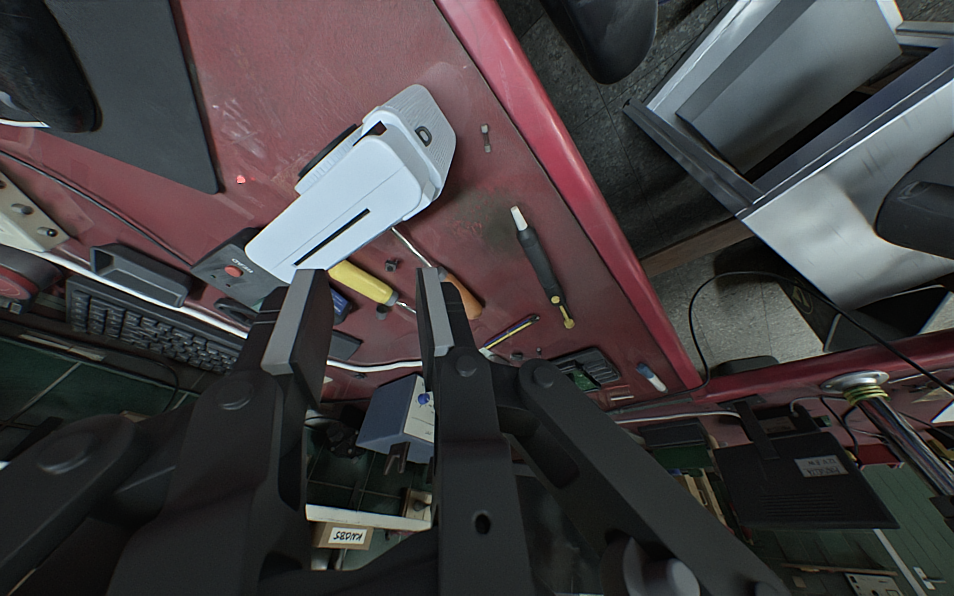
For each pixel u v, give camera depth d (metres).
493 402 0.059
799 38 0.549
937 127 0.308
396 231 0.290
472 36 0.181
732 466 0.514
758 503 0.461
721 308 1.494
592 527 0.060
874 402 0.431
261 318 0.070
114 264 0.364
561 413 0.060
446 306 0.086
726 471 0.516
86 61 0.202
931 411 0.531
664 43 0.744
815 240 0.422
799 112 0.637
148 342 0.472
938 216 0.331
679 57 0.763
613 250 0.300
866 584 2.754
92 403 0.614
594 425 0.059
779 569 3.280
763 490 0.465
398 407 0.508
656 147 0.933
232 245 0.280
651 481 0.053
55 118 0.213
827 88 0.602
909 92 0.304
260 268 0.301
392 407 0.521
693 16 0.704
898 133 0.314
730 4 0.608
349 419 0.697
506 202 0.266
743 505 0.474
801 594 3.101
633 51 0.252
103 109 0.225
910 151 0.327
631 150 0.944
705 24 0.713
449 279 0.327
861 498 0.387
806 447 0.454
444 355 0.066
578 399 0.063
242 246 0.285
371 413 0.560
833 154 0.341
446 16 0.175
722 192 0.450
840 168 0.345
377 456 1.044
